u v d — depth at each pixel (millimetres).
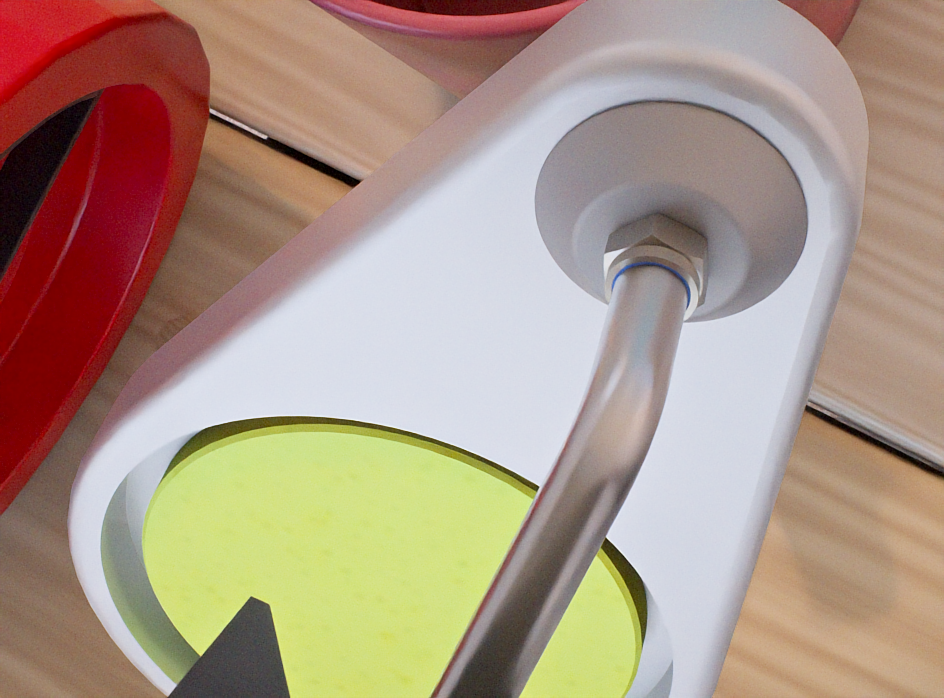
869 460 257
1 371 282
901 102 257
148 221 271
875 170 258
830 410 261
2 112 189
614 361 119
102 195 272
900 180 257
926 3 256
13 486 281
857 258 258
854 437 260
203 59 244
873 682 256
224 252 288
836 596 258
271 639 106
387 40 188
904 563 255
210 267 288
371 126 281
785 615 260
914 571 255
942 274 255
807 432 260
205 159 289
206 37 289
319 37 284
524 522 118
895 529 256
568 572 117
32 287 277
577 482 116
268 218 286
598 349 122
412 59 201
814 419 261
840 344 259
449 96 277
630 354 119
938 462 255
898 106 257
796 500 260
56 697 295
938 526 254
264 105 286
